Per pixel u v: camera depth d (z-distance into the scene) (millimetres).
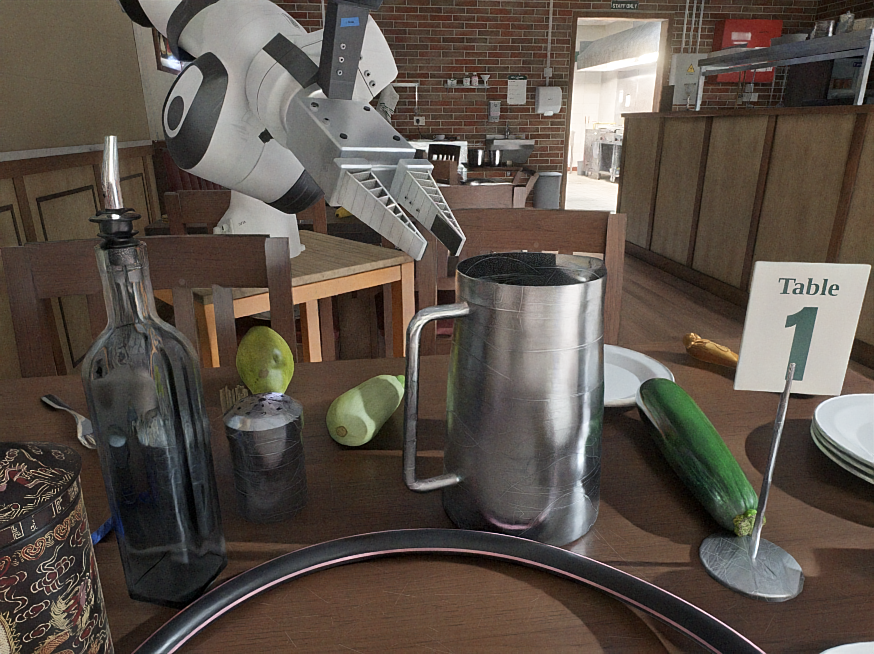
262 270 907
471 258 443
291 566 384
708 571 396
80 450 549
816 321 342
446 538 407
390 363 744
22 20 1938
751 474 507
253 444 420
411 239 408
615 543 425
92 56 2459
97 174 2474
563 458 399
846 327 341
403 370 722
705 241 3813
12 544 259
